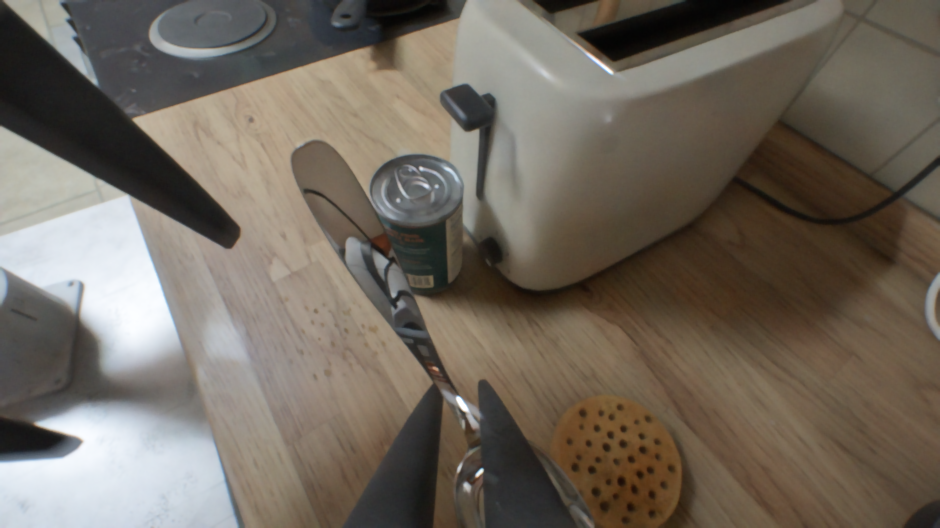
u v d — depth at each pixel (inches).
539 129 8.54
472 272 14.19
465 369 12.31
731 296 14.17
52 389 14.46
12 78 3.78
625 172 9.18
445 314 13.27
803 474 11.18
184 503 12.97
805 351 13.18
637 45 10.08
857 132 14.55
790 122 16.13
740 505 10.70
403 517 4.09
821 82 14.71
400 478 4.60
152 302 16.65
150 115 17.72
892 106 13.47
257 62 20.52
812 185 16.35
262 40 21.52
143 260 17.69
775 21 9.43
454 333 12.92
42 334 14.40
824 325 13.73
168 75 19.60
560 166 8.80
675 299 14.00
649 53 8.36
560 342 12.93
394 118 18.41
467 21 9.47
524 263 12.12
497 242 12.58
